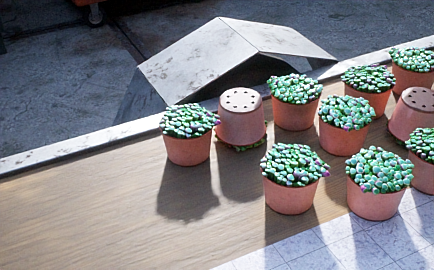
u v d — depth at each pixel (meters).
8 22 2.832
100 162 1.026
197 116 0.982
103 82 2.293
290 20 2.751
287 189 0.849
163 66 1.257
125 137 1.072
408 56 1.152
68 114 2.098
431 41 1.371
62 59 2.475
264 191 0.908
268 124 1.113
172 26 2.733
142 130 1.088
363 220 0.881
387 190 0.824
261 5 2.920
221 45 1.234
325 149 1.028
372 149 0.895
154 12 2.885
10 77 2.351
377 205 0.848
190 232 0.872
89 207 0.926
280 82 1.079
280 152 0.897
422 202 0.912
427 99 1.003
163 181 0.976
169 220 0.895
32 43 2.620
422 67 1.123
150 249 0.844
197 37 1.292
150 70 1.265
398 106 1.018
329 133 0.992
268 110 1.155
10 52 2.548
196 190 0.954
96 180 0.984
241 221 0.888
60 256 0.838
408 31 2.609
